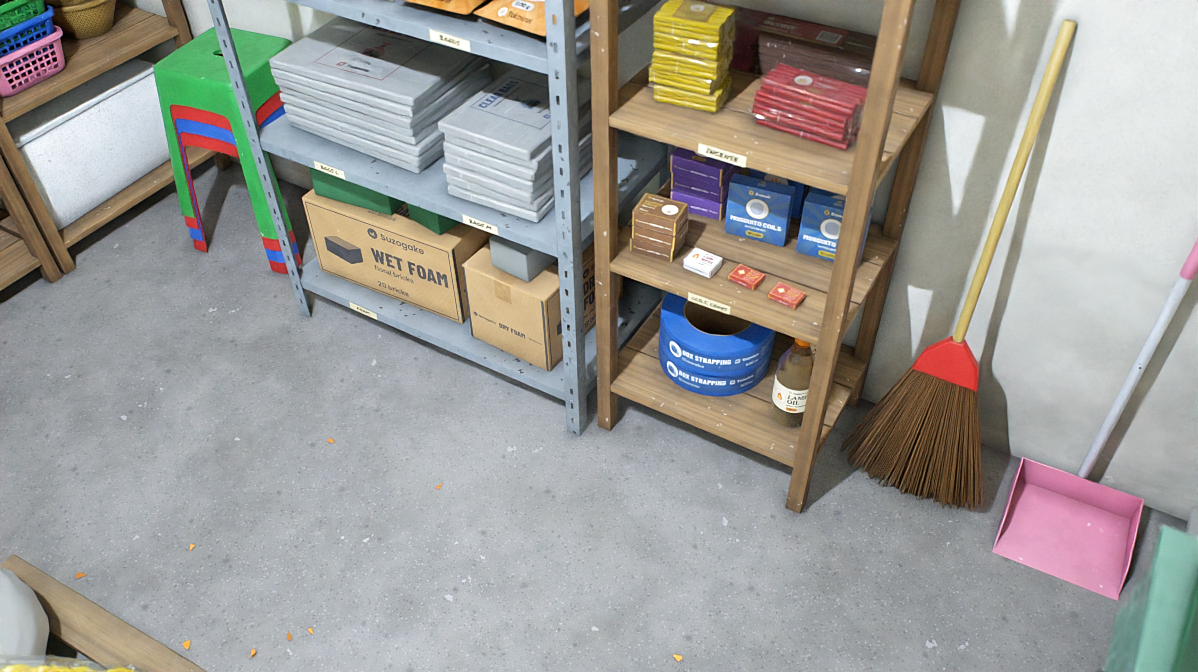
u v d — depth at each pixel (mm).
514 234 1987
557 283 2170
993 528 2095
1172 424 1976
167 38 2817
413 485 2207
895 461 2125
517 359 2318
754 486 2189
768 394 2180
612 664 1878
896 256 2069
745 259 1966
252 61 2516
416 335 2417
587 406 2377
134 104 2879
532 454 2268
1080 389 2040
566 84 1672
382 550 2079
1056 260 1891
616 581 2014
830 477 2204
